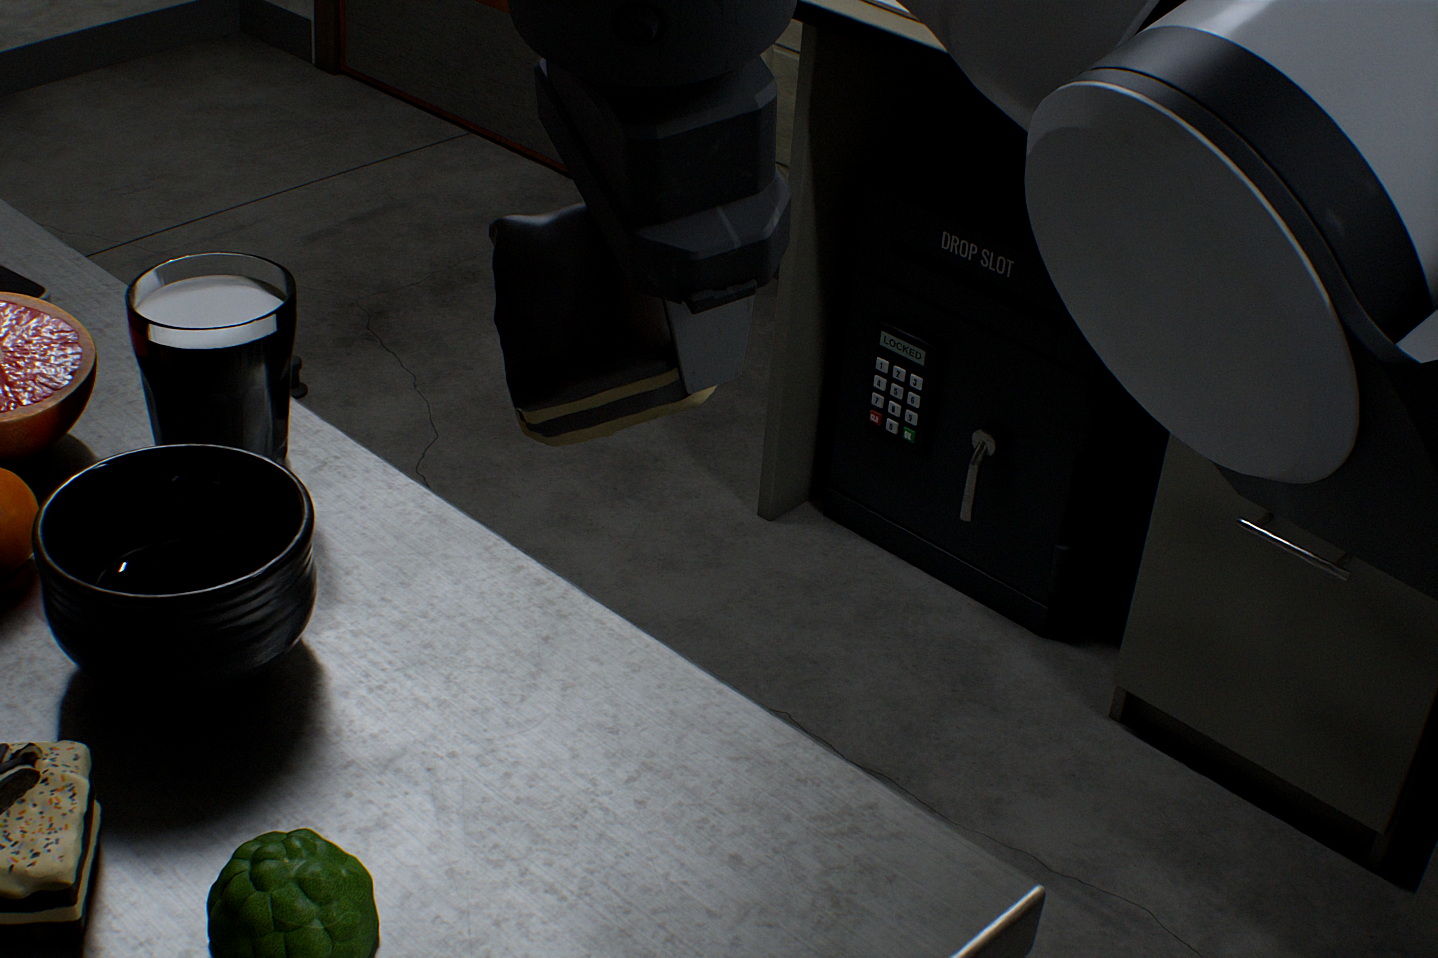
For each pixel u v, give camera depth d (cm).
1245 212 26.6
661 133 54.4
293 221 325.8
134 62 389.6
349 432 267.4
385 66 376.5
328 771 74.8
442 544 89.1
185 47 398.9
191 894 68.1
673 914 69.8
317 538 88.6
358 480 93.2
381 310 299.7
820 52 220.8
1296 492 31.3
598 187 58.6
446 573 87.1
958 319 229.2
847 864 72.8
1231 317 28.2
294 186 338.5
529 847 72.2
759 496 255.8
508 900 69.6
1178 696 214.5
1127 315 31.3
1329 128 26.8
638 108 54.7
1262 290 26.9
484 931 68.1
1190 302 29.1
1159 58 28.2
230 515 82.8
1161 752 220.8
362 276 309.4
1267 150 26.6
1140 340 31.5
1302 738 203.9
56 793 66.2
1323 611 196.1
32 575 83.9
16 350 90.8
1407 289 27.1
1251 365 28.6
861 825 74.8
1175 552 207.5
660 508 257.1
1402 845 208.9
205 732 76.0
